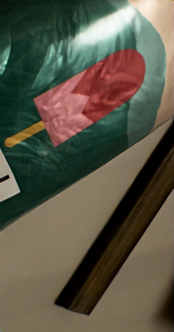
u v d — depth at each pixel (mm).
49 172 178
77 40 163
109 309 265
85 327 261
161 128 234
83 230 234
